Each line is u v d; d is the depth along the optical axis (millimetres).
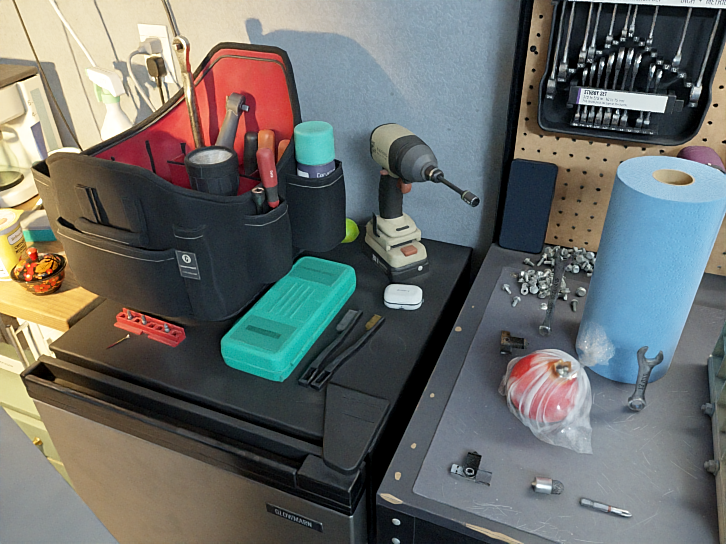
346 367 871
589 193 975
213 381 853
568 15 842
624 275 699
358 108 1115
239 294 938
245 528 863
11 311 1030
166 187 804
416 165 894
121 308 999
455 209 1148
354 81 1089
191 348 913
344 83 1099
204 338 931
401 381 845
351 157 1178
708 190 644
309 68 1110
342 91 1109
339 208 1004
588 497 639
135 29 1217
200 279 871
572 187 981
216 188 883
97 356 903
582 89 847
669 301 696
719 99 831
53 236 1177
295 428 782
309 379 837
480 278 978
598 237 1009
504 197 1060
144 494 937
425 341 915
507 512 626
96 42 1274
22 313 1018
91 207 881
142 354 904
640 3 765
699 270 684
